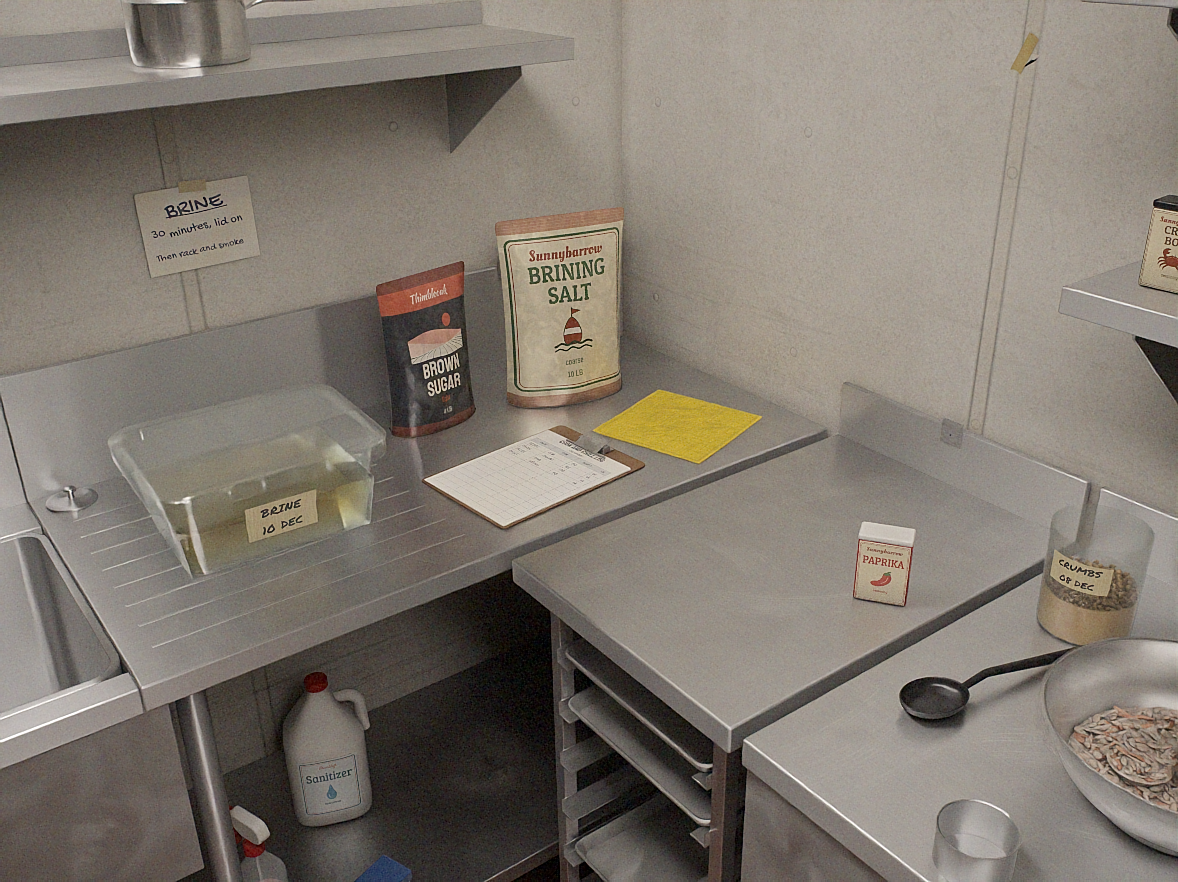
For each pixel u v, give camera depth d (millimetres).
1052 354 1687
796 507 1828
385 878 1997
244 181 1931
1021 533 1745
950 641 1499
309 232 2036
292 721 2097
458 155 2162
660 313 2432
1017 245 1685
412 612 2480
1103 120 1527
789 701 1406
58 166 1755
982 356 1789
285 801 2200
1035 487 1756
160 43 1597
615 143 2371
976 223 1732
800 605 1580
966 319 1795
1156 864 1155
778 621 1546
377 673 2480
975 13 1638
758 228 2119
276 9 1869
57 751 1403
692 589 1620
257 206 1963
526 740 2347
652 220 2368
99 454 1932
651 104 2271
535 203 2304
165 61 1607
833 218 1963
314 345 2101
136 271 1880
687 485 1920
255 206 1961
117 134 1790
